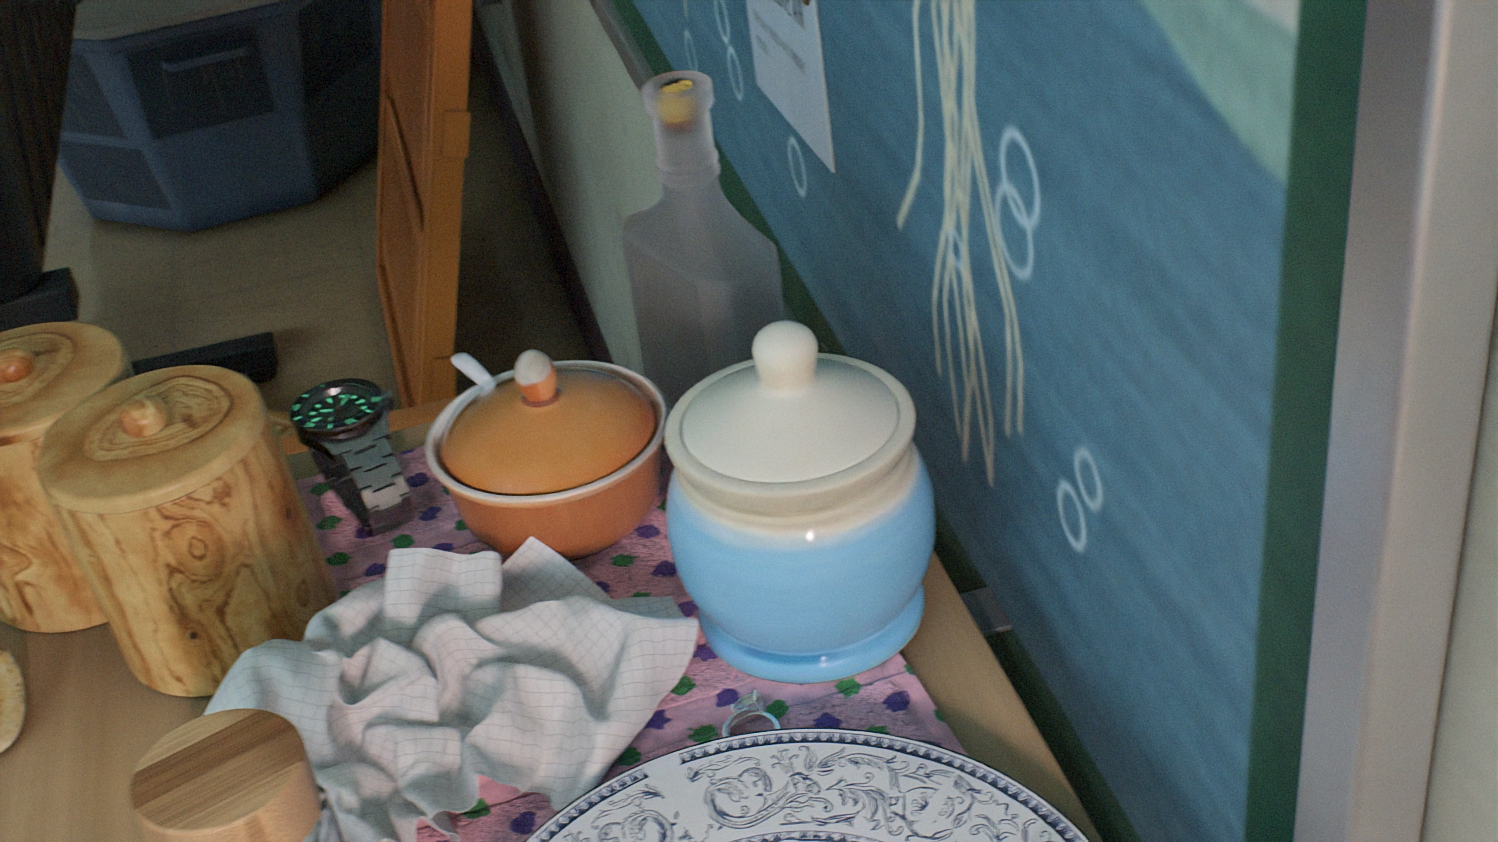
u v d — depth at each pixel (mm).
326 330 2814
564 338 2725
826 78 883
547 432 723
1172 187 518
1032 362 677
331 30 3049
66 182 3358
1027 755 640
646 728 663
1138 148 535
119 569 669
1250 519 519
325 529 785
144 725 698
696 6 1175
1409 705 460
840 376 659
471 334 2761
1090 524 655
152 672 703
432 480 807
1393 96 377
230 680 630
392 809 631
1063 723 745
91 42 2846
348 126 3200
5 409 707
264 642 644
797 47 920
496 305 2827
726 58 1117
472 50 3693
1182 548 574
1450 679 459
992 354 723
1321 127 428
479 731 628
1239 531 528
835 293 973
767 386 644
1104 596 658
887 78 779
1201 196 501
